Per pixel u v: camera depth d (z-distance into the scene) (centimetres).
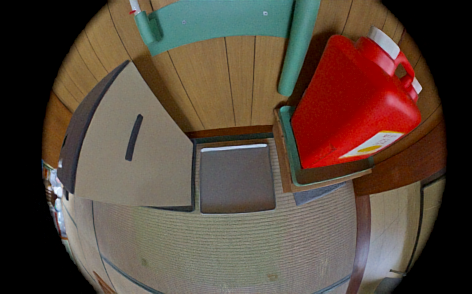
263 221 42.1
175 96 35.0
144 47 16.0
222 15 14.2
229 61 26.6
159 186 25.5
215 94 37.4
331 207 42.5
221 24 16.3
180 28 14.9
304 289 27.5
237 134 55.9
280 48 23.1
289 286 29.5
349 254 31.8
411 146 13.3
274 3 11.4
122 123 14.6
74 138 5.5
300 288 28.1
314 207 43.2
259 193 45.9
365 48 6.8
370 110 9.9
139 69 21.2
